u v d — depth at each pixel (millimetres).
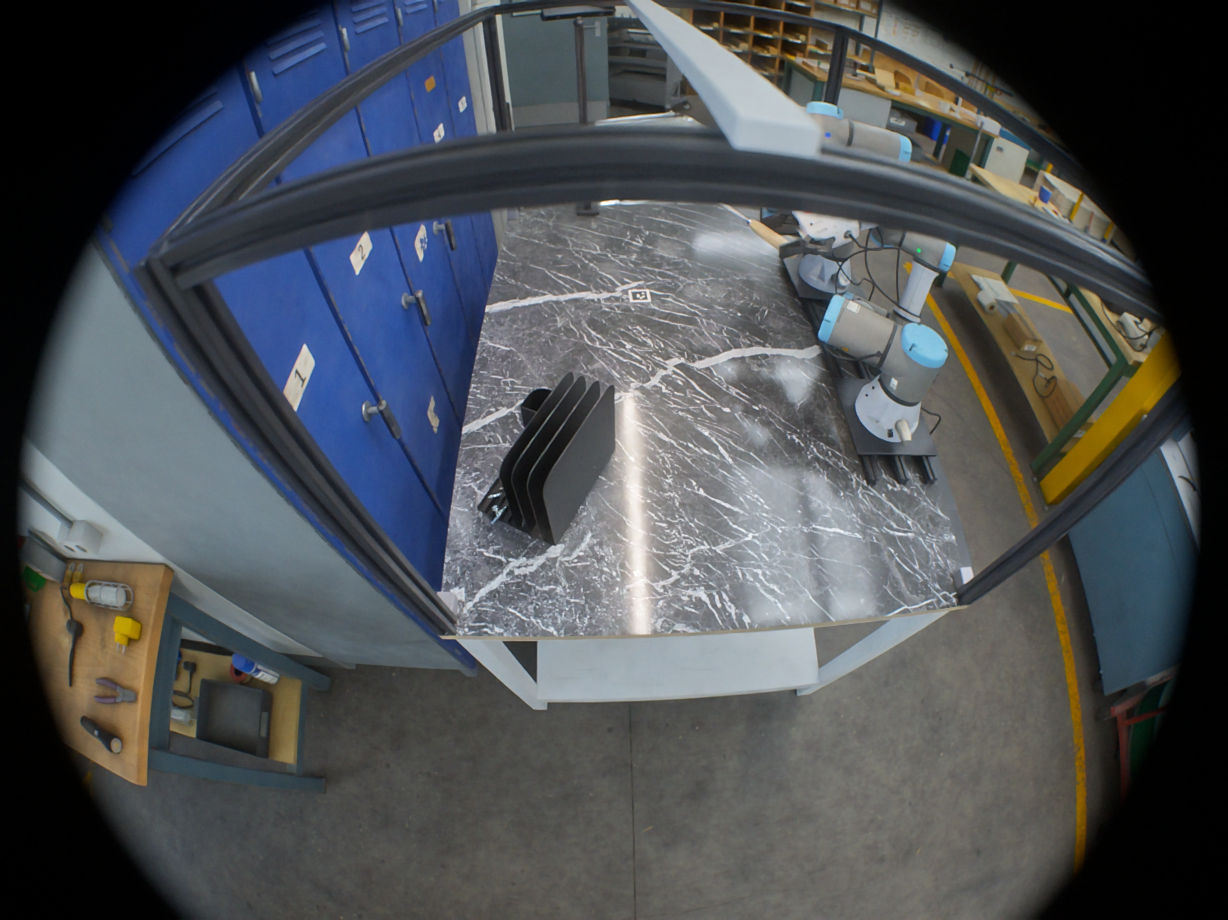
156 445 481
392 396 951
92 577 790
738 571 793
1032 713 1424
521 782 1444
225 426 480
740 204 191
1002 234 184
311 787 1321
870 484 861
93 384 363
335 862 1276
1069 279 189
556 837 1360
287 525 680
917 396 785
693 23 3518
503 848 1340
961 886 1150
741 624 753
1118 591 1315
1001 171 2864
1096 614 1444
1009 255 189
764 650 1395
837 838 1312
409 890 1252
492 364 1005
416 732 1512
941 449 1991
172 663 871
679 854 1327
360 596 943
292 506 636
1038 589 1662
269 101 384
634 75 3728
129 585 784
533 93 3387
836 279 930
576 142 169
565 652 1408
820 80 2521
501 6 718
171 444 484
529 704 1438
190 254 176
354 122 617
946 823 1282
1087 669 1468
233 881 1174
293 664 1360
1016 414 2103
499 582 792
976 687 1505
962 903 1113
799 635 1411
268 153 239
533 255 1186
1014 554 607
